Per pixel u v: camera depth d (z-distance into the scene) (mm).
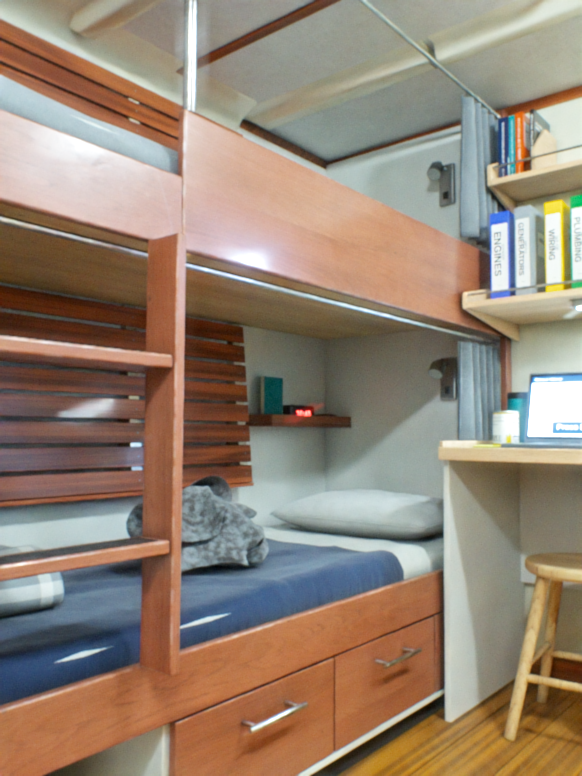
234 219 1370
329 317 2344
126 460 2015
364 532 2238
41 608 1273
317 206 1582
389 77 2172
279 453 2656
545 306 2054
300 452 2754
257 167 1428
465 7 1889
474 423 2216
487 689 2094
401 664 1789
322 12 1915
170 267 1157
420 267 1942
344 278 1654
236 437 2378
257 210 1423
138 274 1718
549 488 2277
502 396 2379
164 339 1157
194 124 1296
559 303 2006
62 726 1043
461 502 2006
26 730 999
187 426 2214
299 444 2751
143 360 1091
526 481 2326
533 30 1916
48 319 1880
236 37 2038
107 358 1039
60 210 1072
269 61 2169
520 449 1796
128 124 2114
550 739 1808
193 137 1293
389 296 1809
